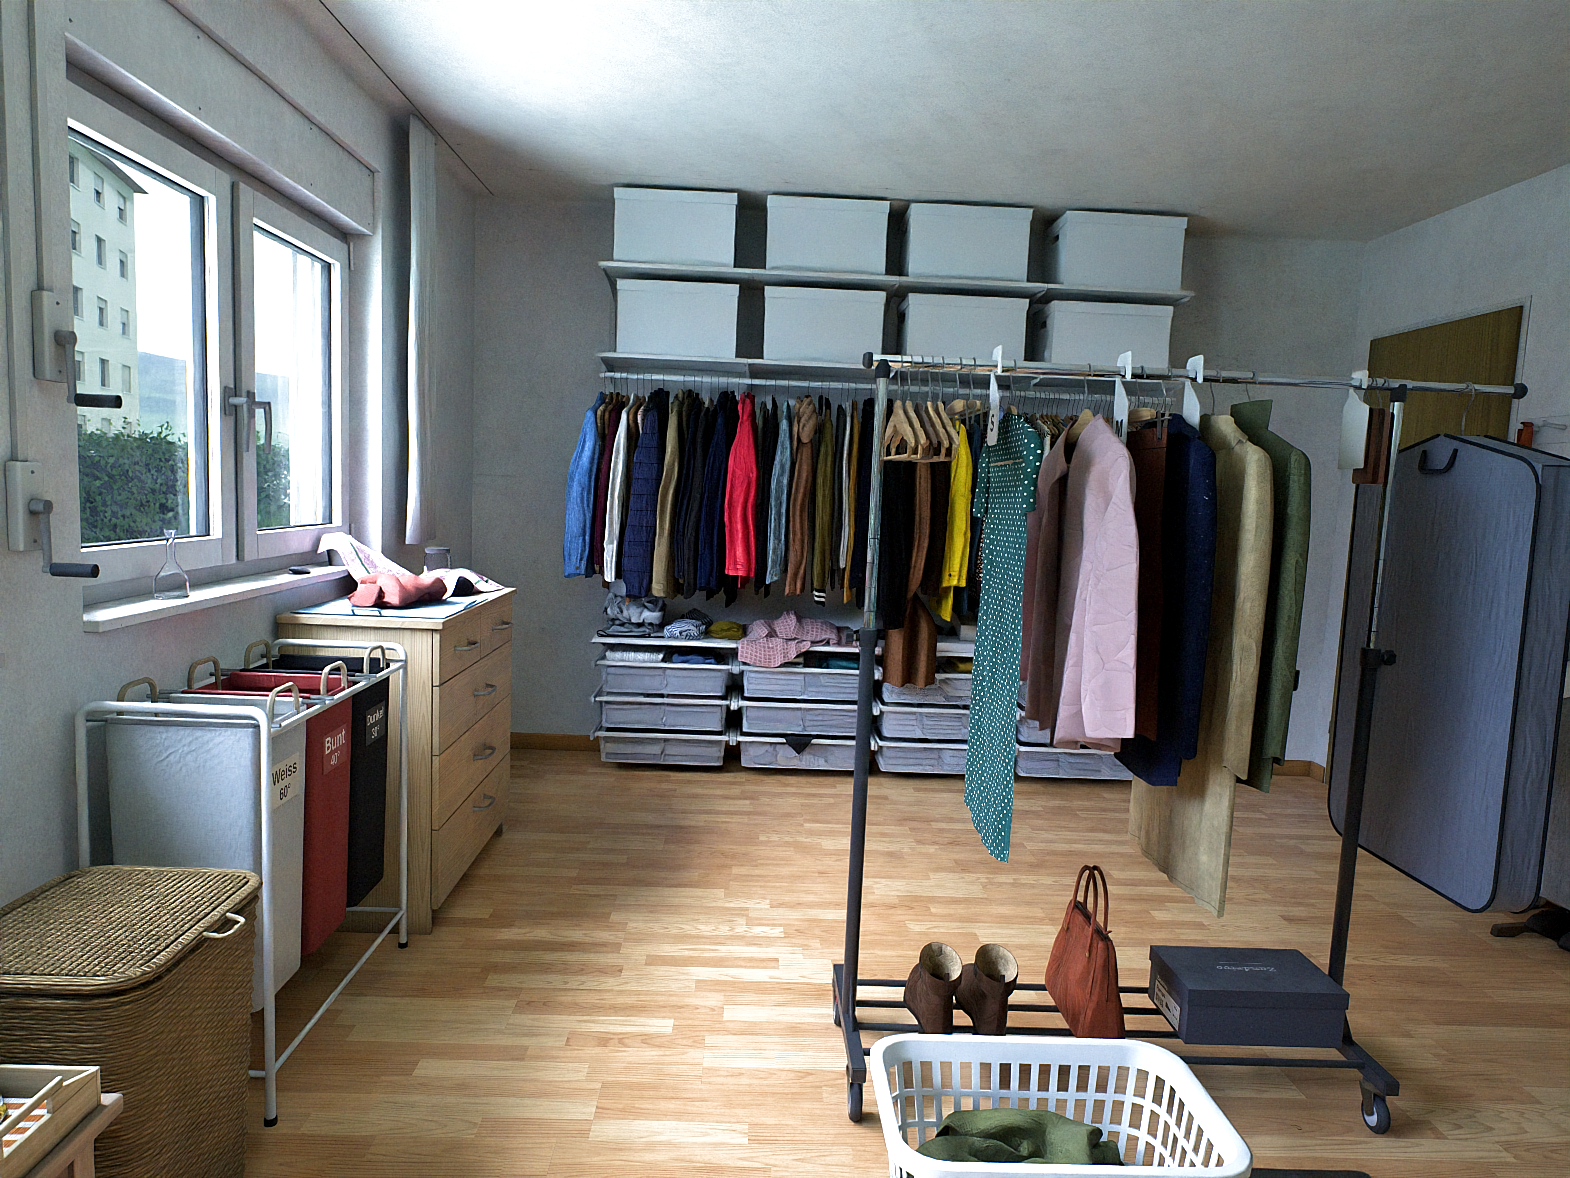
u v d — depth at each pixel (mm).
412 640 2758
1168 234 4296
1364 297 4664
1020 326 4320
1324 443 4772
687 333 4286
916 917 3109
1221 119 3251
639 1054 2304
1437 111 3110
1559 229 3543
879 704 4508
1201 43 2719
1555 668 1935
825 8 2614
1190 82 2975
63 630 1908
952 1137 1836
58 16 1829
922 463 4180
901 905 3194
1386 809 2318
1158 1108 1894
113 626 2009
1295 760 4932
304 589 2944
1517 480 1950
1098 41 2734
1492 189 3830
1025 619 2445
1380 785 2343
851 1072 2052
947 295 4289
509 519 4709
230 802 1955
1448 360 4053
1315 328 4712
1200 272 4670
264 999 1972
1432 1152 2075
